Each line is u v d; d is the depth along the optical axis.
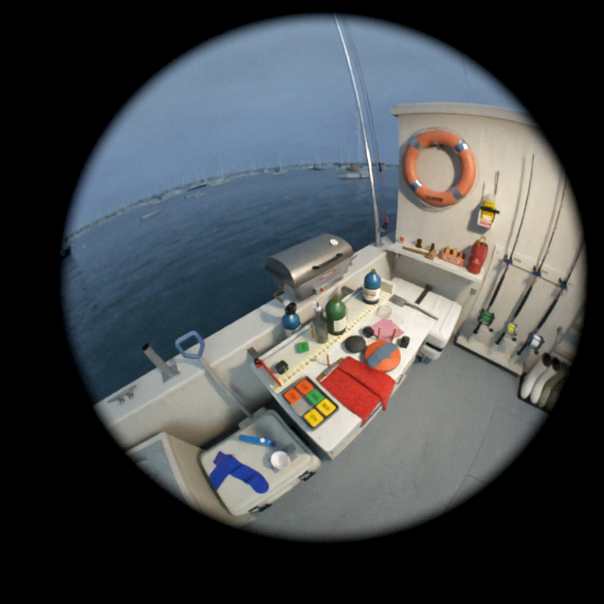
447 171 1.170
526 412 0.818
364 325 0.995
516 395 0.988
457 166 1.092
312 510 0.651
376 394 0.665
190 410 0.833
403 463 0.867
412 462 0.858
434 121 1.025
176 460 0.504
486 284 1.279
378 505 0.643
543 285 0.876
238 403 0.954
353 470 0.883
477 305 1.405
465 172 1.003
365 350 0.861
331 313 0.855
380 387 0.677
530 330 1.039
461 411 1.076
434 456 0.851
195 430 0.890
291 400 0.654
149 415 0.631
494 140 0.784
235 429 1.145
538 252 0.851
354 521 0.566
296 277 0.944
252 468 0.630
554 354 0.848
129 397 0.584
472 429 0.922
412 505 0.591
